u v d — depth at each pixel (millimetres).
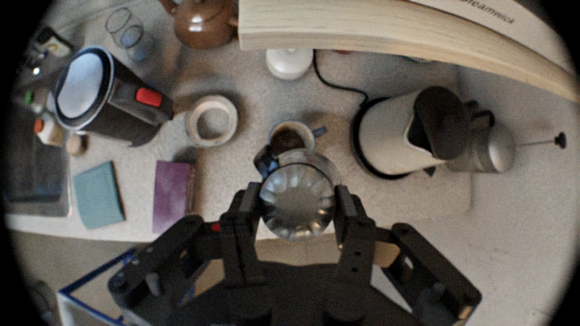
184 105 536
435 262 94
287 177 140
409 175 593
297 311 75
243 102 552
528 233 403
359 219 121
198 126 539
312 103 569
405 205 590
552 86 199
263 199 142
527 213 412
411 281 101
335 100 576
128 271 80
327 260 1476
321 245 1474
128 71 362
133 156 518
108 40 510
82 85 284
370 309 75
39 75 469
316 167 174
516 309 392
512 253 448
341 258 91
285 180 140
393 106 433
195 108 492
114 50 513
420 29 162
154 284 79
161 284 83
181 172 457
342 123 576
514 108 438
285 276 90
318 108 571
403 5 161
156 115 458
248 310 65
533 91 368
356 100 582
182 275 102
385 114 451
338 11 154
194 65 540
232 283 74
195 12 421
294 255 1455
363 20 156
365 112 553
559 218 313
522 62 179
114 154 511
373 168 559
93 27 502
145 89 329
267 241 1439
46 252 1220
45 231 470
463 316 71
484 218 565
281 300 79
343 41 166
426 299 84
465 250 637
